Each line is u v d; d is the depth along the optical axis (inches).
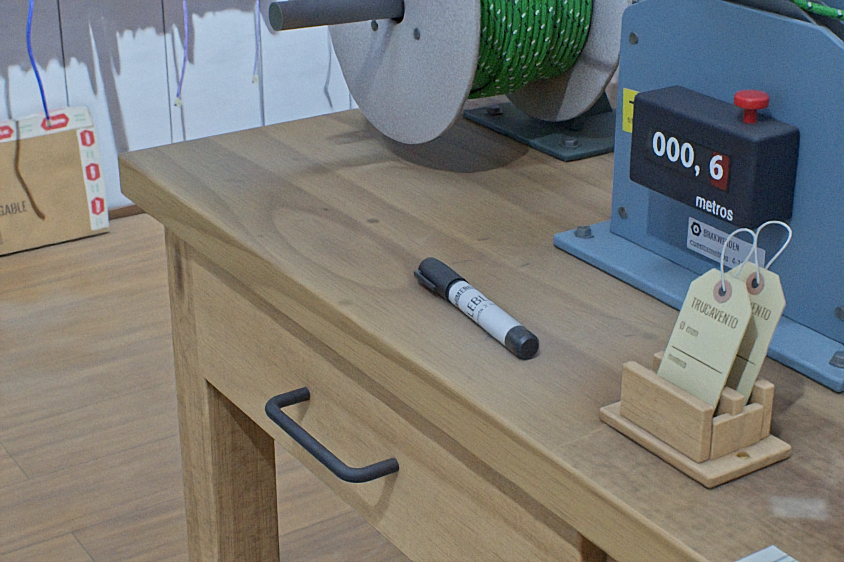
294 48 145.34
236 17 140.69
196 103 141.45
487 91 47.16
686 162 36.24
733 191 35.11
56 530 92.35
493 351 35.98
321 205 44.97
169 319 120.33
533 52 46.27
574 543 32.84
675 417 30.83
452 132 51.40
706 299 31.36
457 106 44.45
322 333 39.43
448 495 37.13
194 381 50.77
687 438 30.66
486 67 46.05
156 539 91.47
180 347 51.16
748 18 35.61
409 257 41.30
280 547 90.71
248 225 43.47
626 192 40.95
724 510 29.55
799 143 35.13
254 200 45.35
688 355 31.52
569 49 47.42
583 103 48.32
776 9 35.40
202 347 48.71
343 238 42.56
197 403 50.99
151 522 93.20
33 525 92.85
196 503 53.30
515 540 34.91
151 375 111.39
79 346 115.83
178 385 52.15
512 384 34.43
